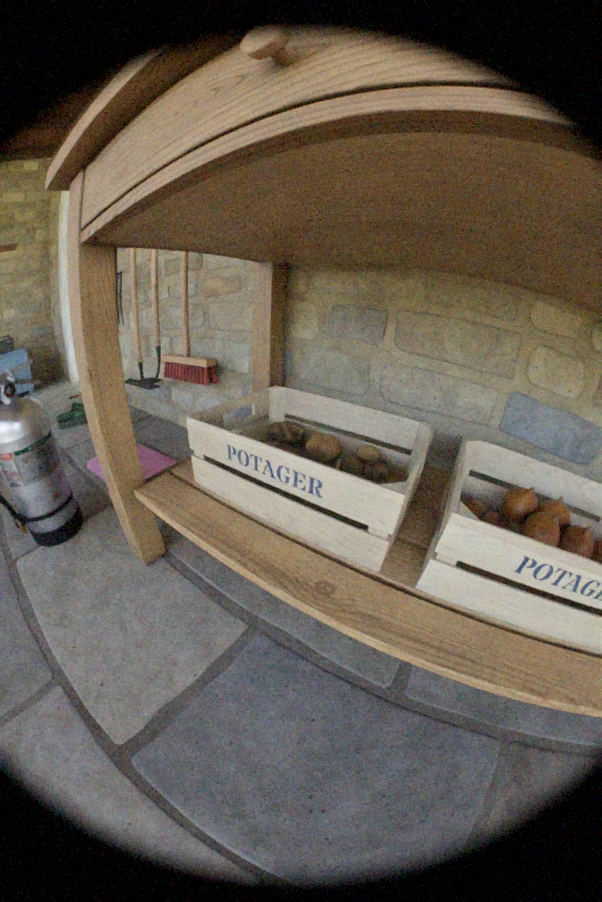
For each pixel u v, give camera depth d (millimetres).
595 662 204
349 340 758
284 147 129
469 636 295
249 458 448
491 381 593
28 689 277
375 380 766
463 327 575
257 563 408
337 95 83
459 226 231
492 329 538
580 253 164
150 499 517
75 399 1755
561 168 68
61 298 1828
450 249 330
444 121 74
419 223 256
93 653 398
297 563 413
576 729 226
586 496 387
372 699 388
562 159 60
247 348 956
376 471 508
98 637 432
